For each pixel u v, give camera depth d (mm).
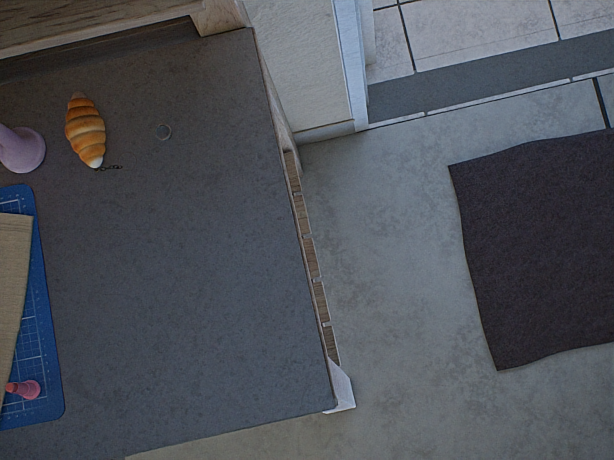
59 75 1478
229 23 1452
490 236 2275
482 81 2341
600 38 2340
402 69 2362
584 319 2231
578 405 2212
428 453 2216
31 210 1444
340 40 1796
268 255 1415
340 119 2231
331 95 2067
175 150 1448
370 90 2356
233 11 1417
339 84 2015
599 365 2223
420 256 2288
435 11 2380
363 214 2312
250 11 1605
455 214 2298
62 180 1452
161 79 1467
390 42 2375
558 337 2228
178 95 1462
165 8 930
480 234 2277
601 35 2343
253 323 1401
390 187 2318
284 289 1406
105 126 1461
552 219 2276
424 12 2382
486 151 2318
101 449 1386
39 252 1433
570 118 2318
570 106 2323
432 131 2333
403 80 2356
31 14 937
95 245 1433
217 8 1397
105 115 1464
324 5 1643
